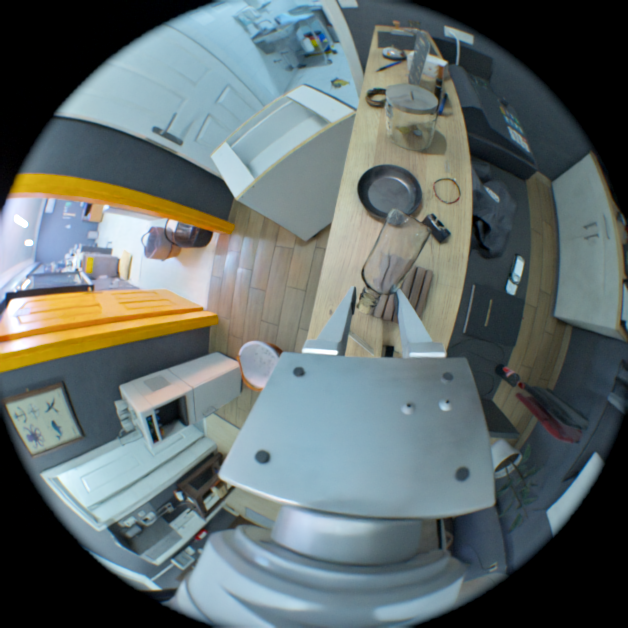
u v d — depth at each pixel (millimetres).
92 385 659
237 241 1619
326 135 534
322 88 1180
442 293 314
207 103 649
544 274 814
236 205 1555
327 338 135
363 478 53
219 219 1430
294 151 553
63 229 2225
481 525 600
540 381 864
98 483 600
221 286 1718
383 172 310
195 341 1559
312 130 704
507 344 429
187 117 607
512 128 205
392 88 174
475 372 487
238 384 1680
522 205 362
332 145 597
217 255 1707
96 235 3476
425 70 191
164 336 1233
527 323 920
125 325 946
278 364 110
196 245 1609
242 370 1515
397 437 64
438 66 148
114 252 2807
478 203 375
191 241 1796
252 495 2029
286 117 644
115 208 1299
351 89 1098
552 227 702
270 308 1568
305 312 1477
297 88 506
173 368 1274
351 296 185
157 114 437
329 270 377
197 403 1199
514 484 640
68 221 2316
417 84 191
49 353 359
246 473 59
